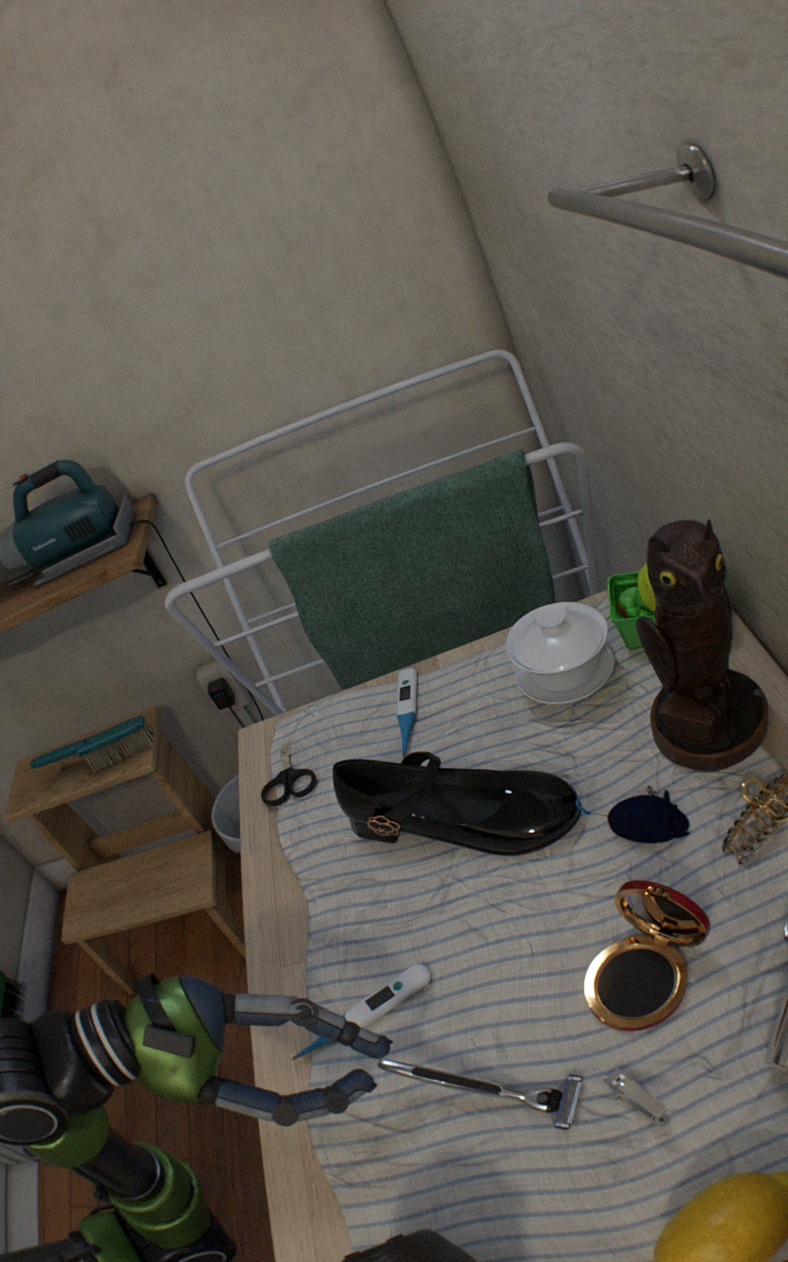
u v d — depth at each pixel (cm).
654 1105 40.8
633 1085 43.6
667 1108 42.8
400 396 137.2
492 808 67.8
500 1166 43.5
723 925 52.0
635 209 35.3
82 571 123.7
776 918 50.6
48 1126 39.0
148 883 157.3
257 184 110.3
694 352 61.4
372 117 106.1
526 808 63.1
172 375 127.5
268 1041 57.2
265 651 164.9
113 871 163.3
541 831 62.0
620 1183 39.6
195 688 167.6
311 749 82.7
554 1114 45.0
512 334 129.8
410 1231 41.1
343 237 118.3
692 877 56.3
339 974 60.3
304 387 133.3
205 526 128.9
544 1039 50.4
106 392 126.8
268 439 125.2
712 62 34.5
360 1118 49.5
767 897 52.2
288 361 129.9
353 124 106.4
